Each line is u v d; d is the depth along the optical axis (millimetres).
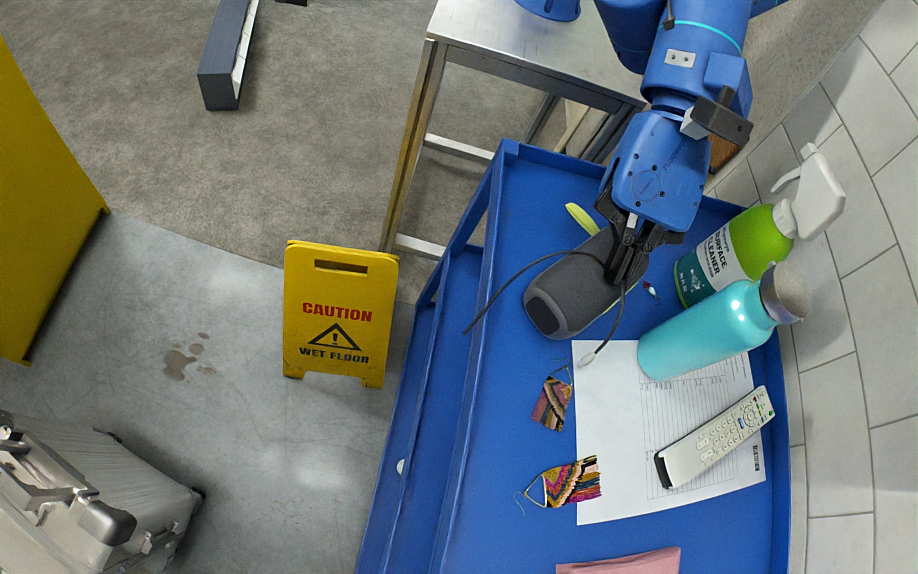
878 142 358
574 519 322
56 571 335
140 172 1432
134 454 820
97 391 956
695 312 362
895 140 330
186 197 1408
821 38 489
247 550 788
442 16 722
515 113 1908
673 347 376
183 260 1268
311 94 1793
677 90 370
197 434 959
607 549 300
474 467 353
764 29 640
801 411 363
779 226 356
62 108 1540
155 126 1568
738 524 306
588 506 331
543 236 531
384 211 1505
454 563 290
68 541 375
